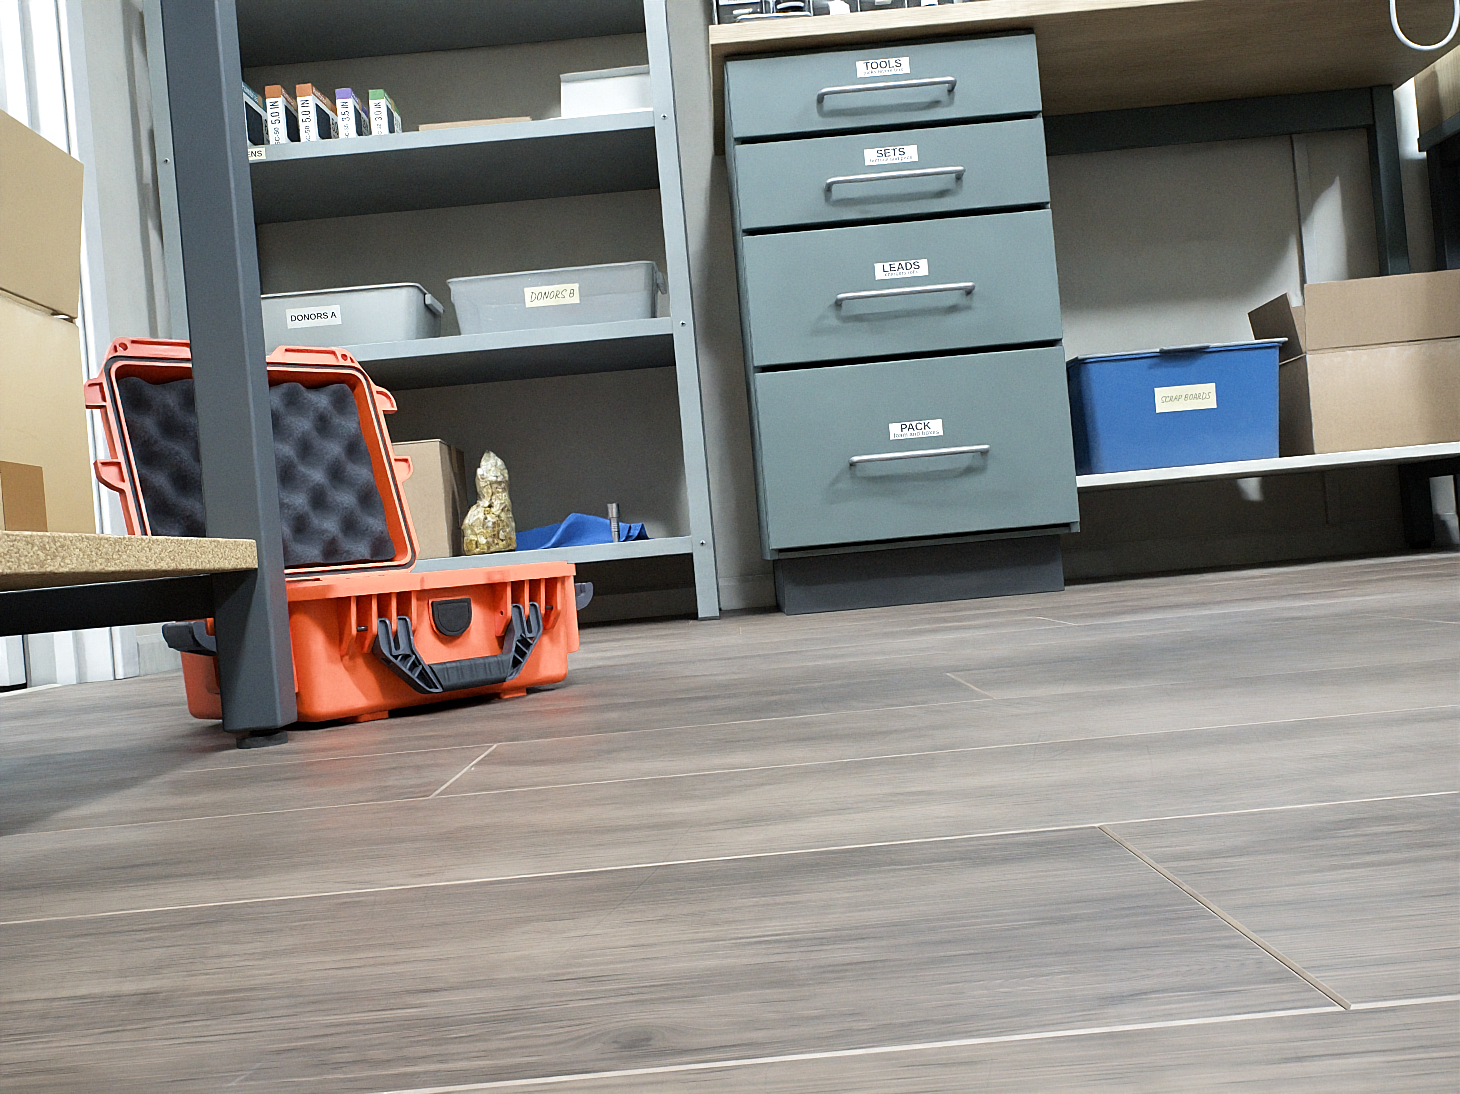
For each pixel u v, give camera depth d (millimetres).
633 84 2580
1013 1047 277
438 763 793
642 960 361
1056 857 434
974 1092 256
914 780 595
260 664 959
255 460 961
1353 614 1259
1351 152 2747
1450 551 2414
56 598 968
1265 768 550
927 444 2172
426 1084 286
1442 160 2658
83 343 2103
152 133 2444
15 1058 327
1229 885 383
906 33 2173
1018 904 383
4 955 429
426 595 1115
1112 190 2746
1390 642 986
